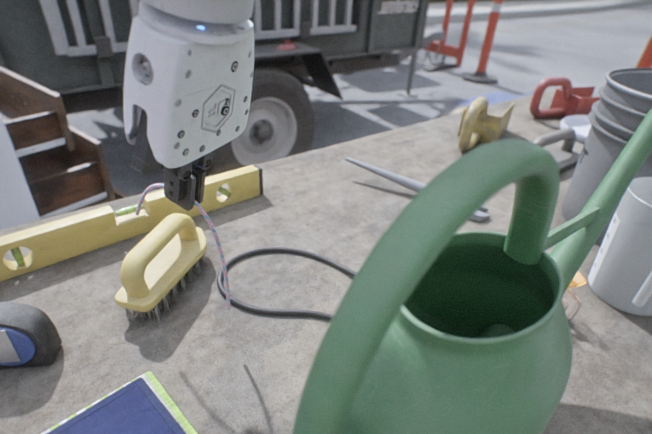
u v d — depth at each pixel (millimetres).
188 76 286
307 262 610
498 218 736
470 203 190
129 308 481
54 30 1614
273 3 2165
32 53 1669
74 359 454
